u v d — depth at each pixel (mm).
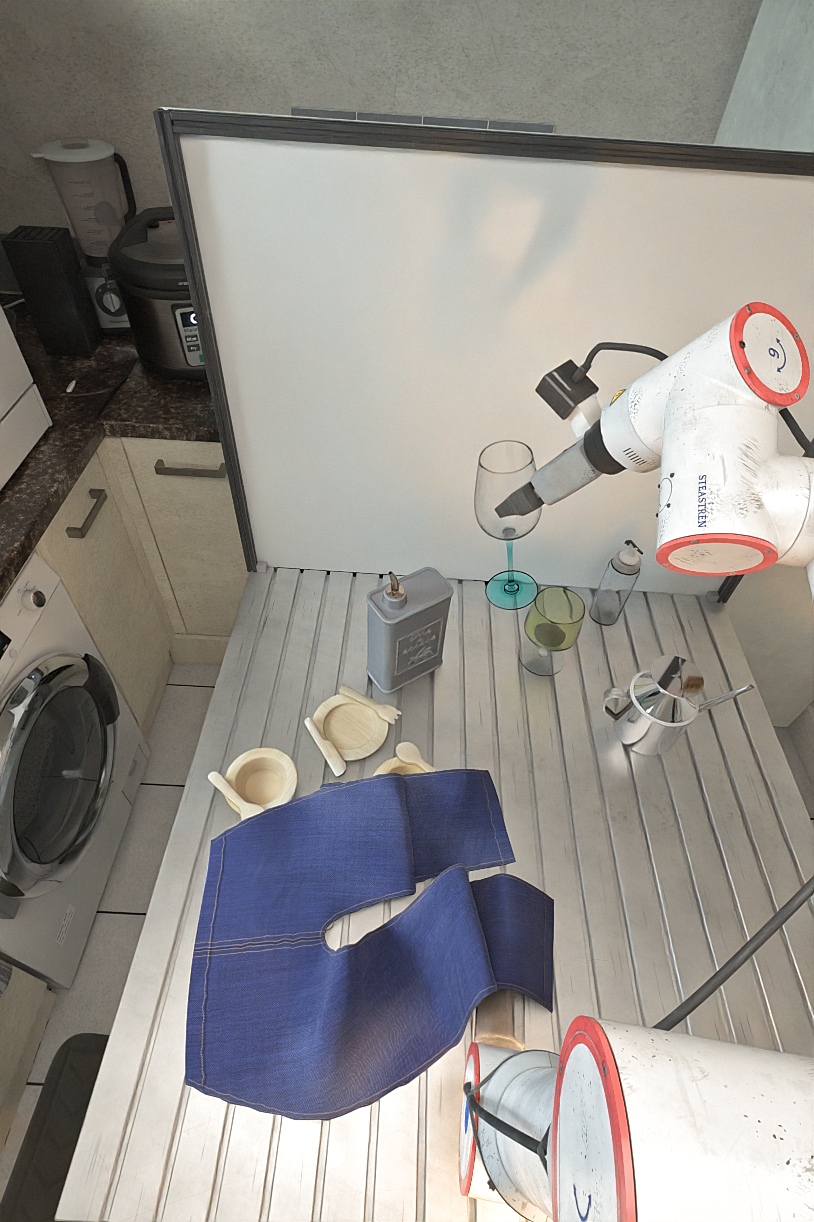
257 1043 759
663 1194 216
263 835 899
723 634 1241
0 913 1083
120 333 1598
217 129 732
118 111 1436
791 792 1018
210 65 1369
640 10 1280
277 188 791
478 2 1280
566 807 984
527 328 909
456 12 1292
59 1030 1361
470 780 970
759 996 831
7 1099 1233
